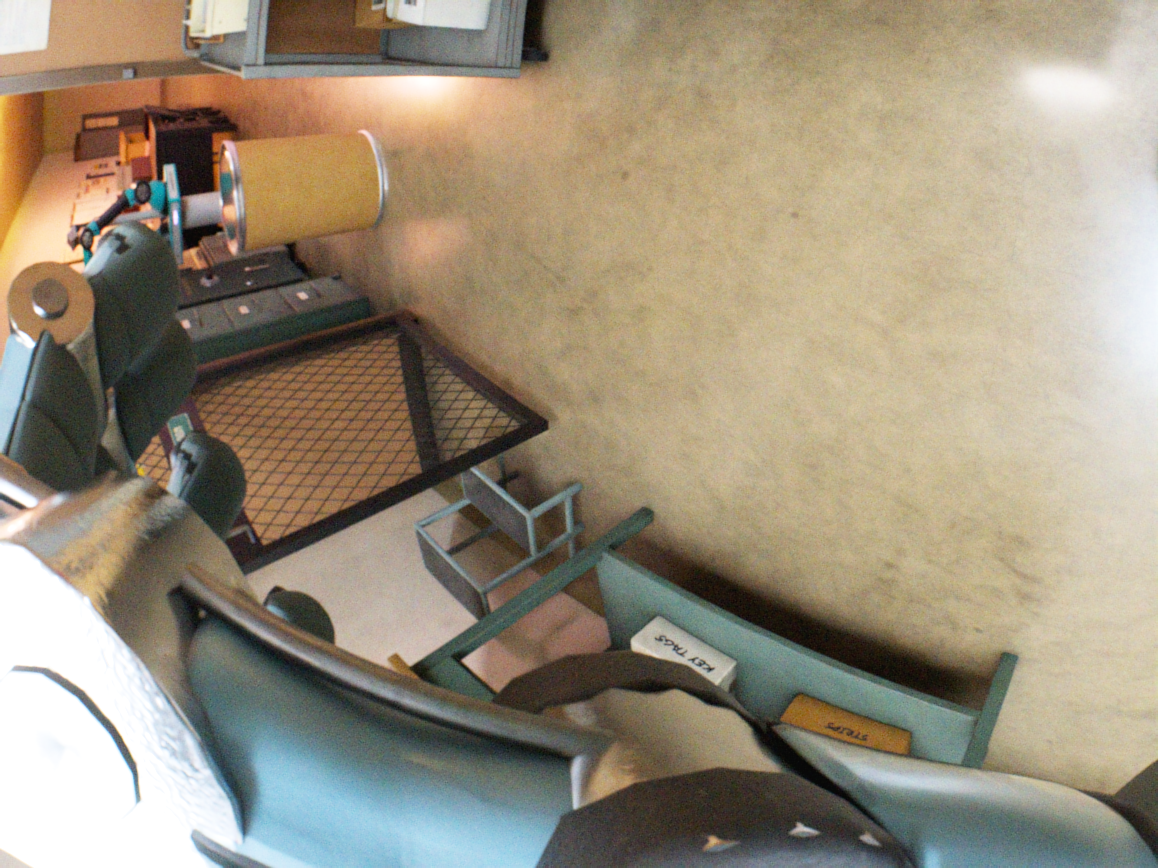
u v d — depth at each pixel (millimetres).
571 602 1689
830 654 1498
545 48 1548
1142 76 1103
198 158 2553
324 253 2276
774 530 1486
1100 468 1207
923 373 1299
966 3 1185
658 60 1422
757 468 1473
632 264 1518
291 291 1904
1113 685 1253
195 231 2565
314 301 1905
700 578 1609
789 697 1279
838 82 1283
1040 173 1180
